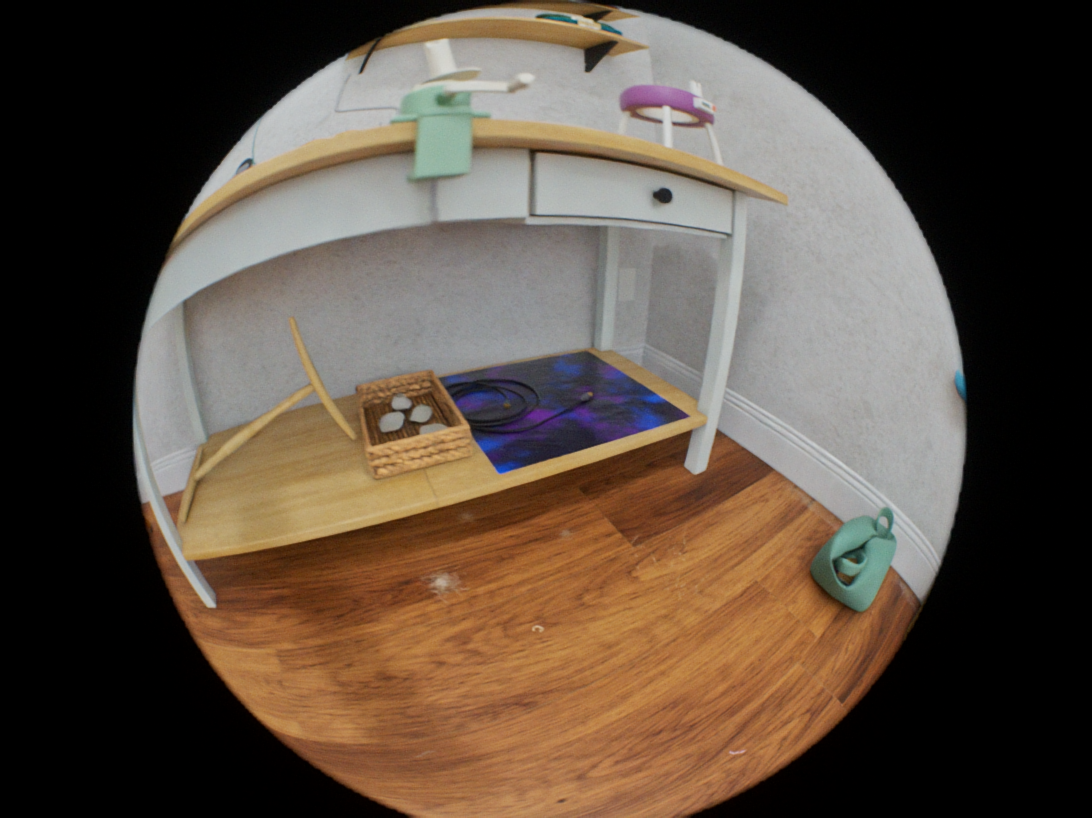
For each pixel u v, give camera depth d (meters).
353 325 0.967
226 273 0.340
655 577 0.733
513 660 0.573
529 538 0.827
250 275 0.735
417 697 0.485
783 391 0.977
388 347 1.046
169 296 0.270
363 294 0.943
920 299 0.465
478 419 0.886
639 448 1.124
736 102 0.716
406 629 0.606
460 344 1.149
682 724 0.443
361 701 0.450
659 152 0.472
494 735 0.439
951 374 0.396
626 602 0.683
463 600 0.679
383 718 0.431
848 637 0.498
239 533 0.522
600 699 0.506
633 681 0.533
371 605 0.640
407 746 0.390
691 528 0.849
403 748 0.384
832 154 0.529
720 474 1.019
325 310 0.906
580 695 0.514
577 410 0.943
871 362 0.685
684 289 1.229
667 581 0.723
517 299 1.169
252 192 0.297
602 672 0.553
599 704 0.497
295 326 0.631
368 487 0.681
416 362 1.107
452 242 0.996
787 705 0.413
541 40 0.703
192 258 0.280
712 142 0.614
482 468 0.748
